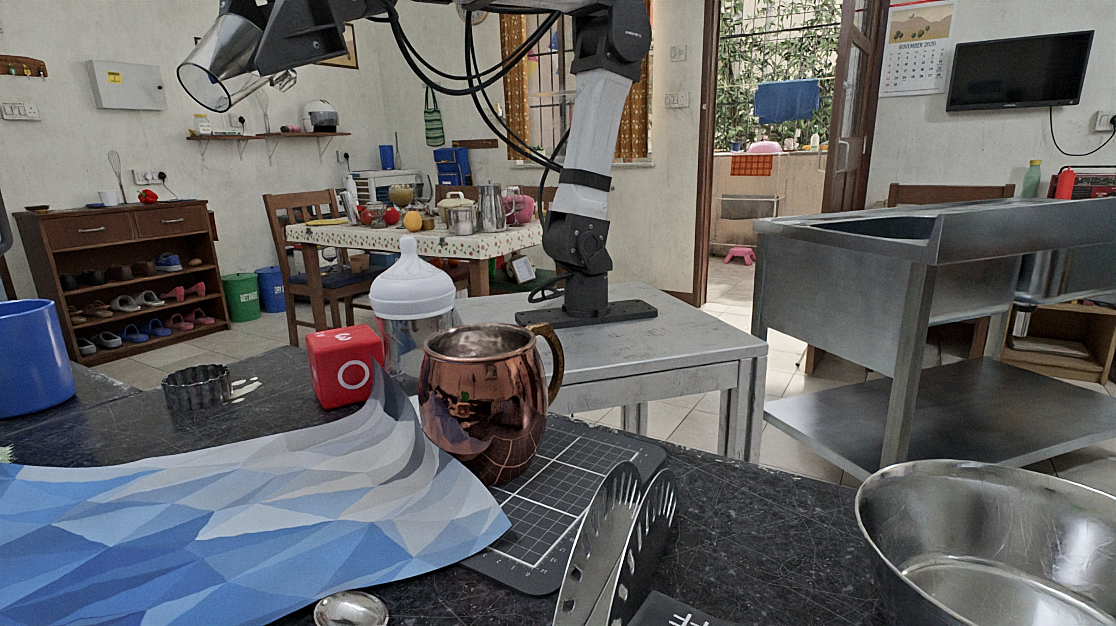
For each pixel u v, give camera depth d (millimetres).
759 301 1822
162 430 490
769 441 2132
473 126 4470
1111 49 2517
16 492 384
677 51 3457
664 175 3747
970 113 2831
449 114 4566
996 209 1266
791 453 2046
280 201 3090
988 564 302
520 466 389
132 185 3428
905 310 1340
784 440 2136
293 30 469
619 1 681
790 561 315
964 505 306
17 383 514
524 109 4030
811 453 2042
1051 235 1355
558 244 753
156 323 3531
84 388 586
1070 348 2662
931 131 2933
